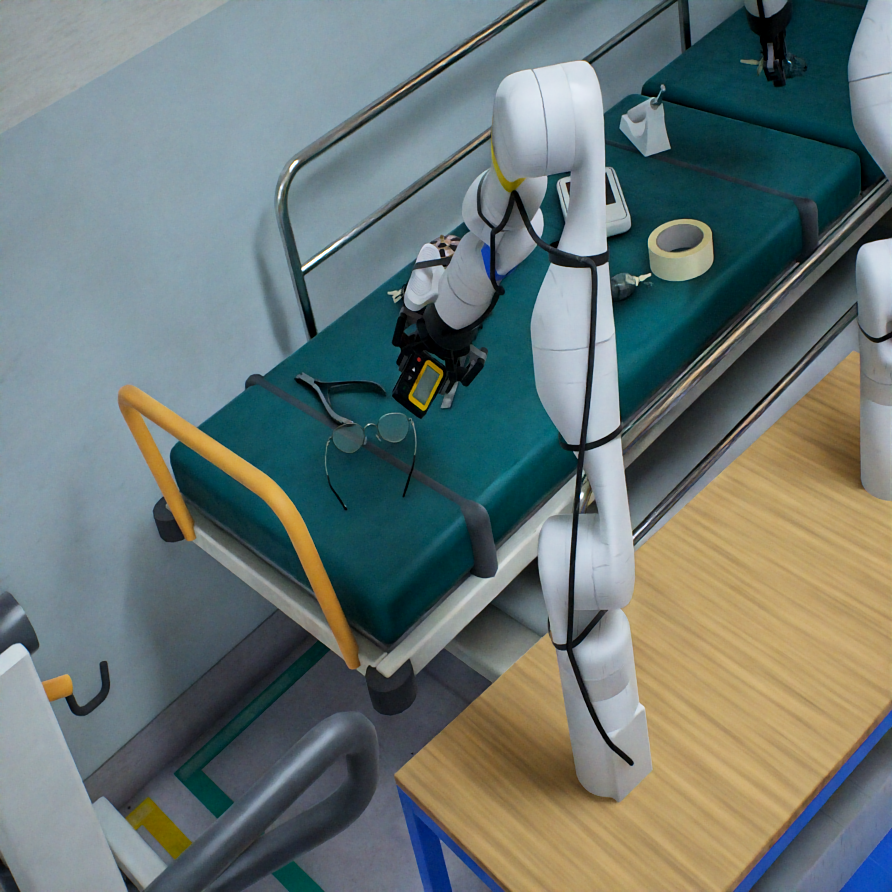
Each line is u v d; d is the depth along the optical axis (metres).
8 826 0.902
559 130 1.328
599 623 1.551
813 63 2.702
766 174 2.428
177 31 2.169
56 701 2.359
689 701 1.726
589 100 1.330
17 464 2.178
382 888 2.274
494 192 1.523
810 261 2.303
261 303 2.440
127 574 2.393
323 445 2.112
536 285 2.319
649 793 1.636
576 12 2.819
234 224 2.351
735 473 2.023
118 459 2.313
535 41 2.756
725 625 1.807
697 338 2.207
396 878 2.283
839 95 2.584
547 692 1.787
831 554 1.861
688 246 2.304
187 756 2.585
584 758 1.626
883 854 1.947
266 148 2.355
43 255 2.110
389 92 2.391
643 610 1.859
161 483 2.133
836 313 2.715
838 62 2.683
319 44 2.374
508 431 2.039
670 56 3.080
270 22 2.289
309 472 2.069
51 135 2.064
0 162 2.019
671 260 2.221
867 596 1.792
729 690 1.726
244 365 2.451
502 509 1.967
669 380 2.209
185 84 2.206
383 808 2.397
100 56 2.086
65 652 2.345
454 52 2.467
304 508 2.007
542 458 2.005
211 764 2.558
